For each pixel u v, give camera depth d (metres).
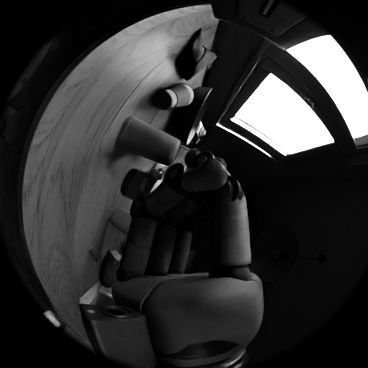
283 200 1.595
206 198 0.069
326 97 0.310
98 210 0.195
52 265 0.062
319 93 0.334
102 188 0.189
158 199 0.061
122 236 0.414
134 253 0.051
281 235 0.557
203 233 2.921
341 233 0.455
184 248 0.081
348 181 0.538
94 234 0.196
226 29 0.260
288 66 0.339
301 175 1.200
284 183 1.714
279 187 1.807
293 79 0.386
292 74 0.370
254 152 1.394
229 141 1.453
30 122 0.179
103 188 0.193
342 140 0.415
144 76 0.147
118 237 0.368
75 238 0.130
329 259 0.451
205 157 0.081
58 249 0.084
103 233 0.241
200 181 0.052
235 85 0.629
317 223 0.837
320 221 0.805
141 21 0.050
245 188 3.027
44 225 0.062
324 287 0.289
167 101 0.215
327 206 0.777
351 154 0.404
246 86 0.658
